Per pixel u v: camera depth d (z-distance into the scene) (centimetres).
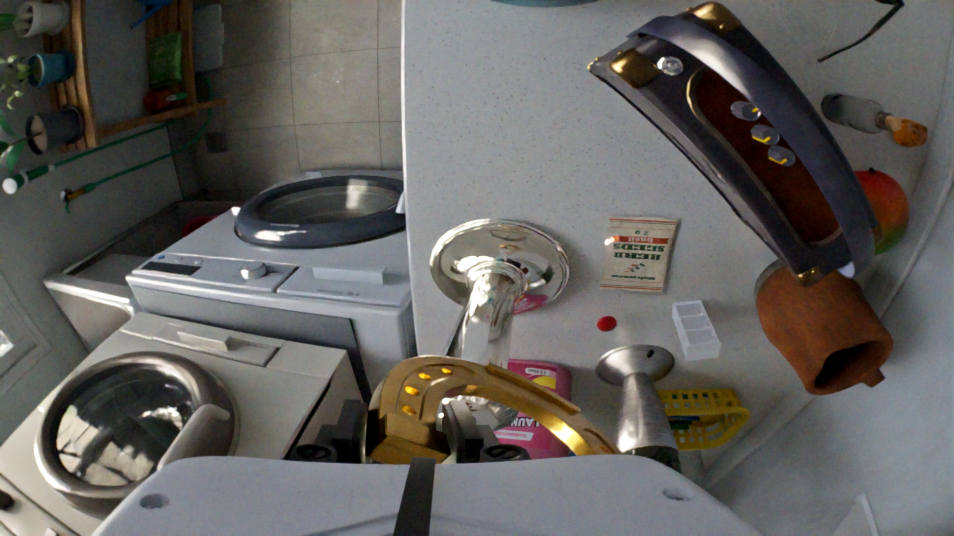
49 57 52.5
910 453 24.9
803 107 17.7
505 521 5.0
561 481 6.4
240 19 102.4
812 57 25.7
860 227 16.4
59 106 70.0
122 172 104.3
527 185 41.0
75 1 48.5
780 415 54.5
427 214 44.8
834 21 22.1
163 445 67.0
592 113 35.1
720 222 39.6
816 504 36.7
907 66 21.9
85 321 96.6
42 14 43.3
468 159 40.1
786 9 23.1
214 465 6.0
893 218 26.4
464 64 33.8
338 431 10.8
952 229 25.4
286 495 5.3
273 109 125.5
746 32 15.8
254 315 67.2
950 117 21.8
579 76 33.0
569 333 52.6
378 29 103.9
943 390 23.6
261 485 5.6
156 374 53.6
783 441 52.5
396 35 104.9
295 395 55.7
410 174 42.1
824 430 43.0
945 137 23.4
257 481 5.7
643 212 40.7
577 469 6.9
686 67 18.1
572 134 36.8
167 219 137.6
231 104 125.3
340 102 121.9
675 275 44.7
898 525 20.7
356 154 133.6
